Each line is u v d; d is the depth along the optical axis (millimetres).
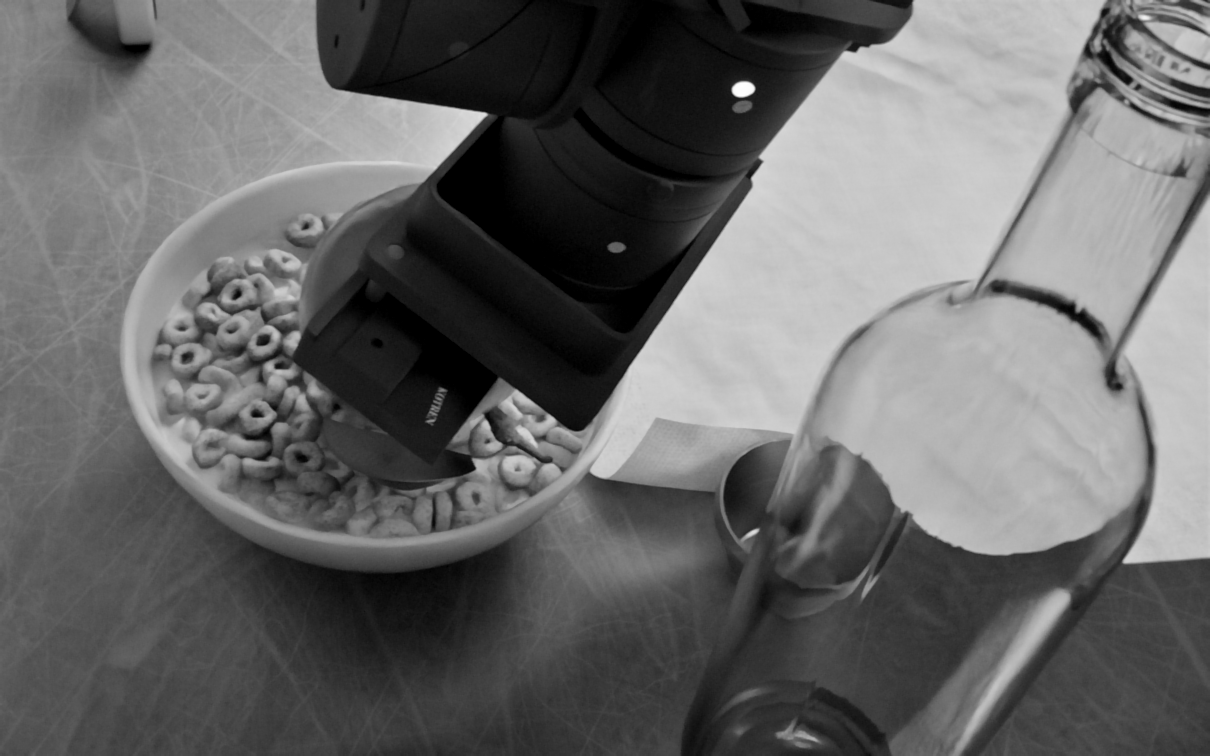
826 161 655
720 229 405
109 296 550
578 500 518
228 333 483
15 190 579
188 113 622
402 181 530
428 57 282
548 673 472
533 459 471
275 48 657
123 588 472
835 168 652
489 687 466
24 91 617
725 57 298
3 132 600
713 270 599
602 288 367
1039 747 478
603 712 466
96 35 647
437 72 286
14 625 458
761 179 640
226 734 444
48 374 523
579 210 344
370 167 526
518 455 467
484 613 483
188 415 465
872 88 694
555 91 297
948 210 640
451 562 451
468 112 646
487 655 473
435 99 297
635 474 501
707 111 311
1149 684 500
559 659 476
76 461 501
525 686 468
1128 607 519
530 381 354
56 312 542
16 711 440
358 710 455
